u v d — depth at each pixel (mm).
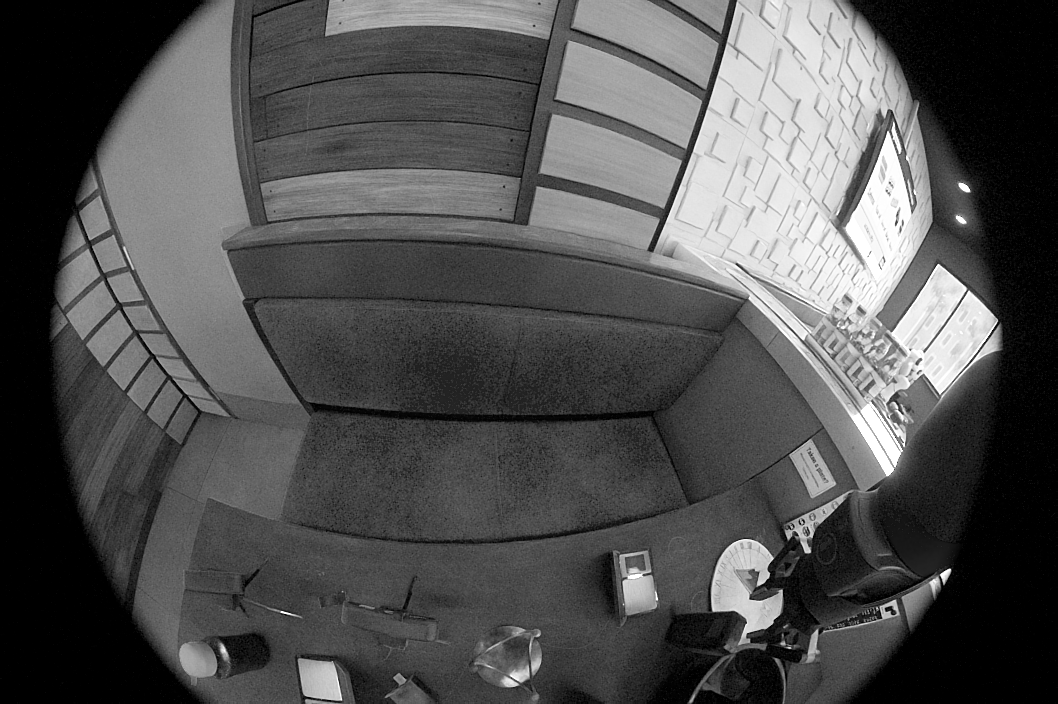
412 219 445
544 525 635
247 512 264
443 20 228
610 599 311
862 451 251
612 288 542
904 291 1134
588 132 403
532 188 489
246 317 570
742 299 604
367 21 193
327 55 216
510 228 478
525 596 307
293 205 411
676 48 257
